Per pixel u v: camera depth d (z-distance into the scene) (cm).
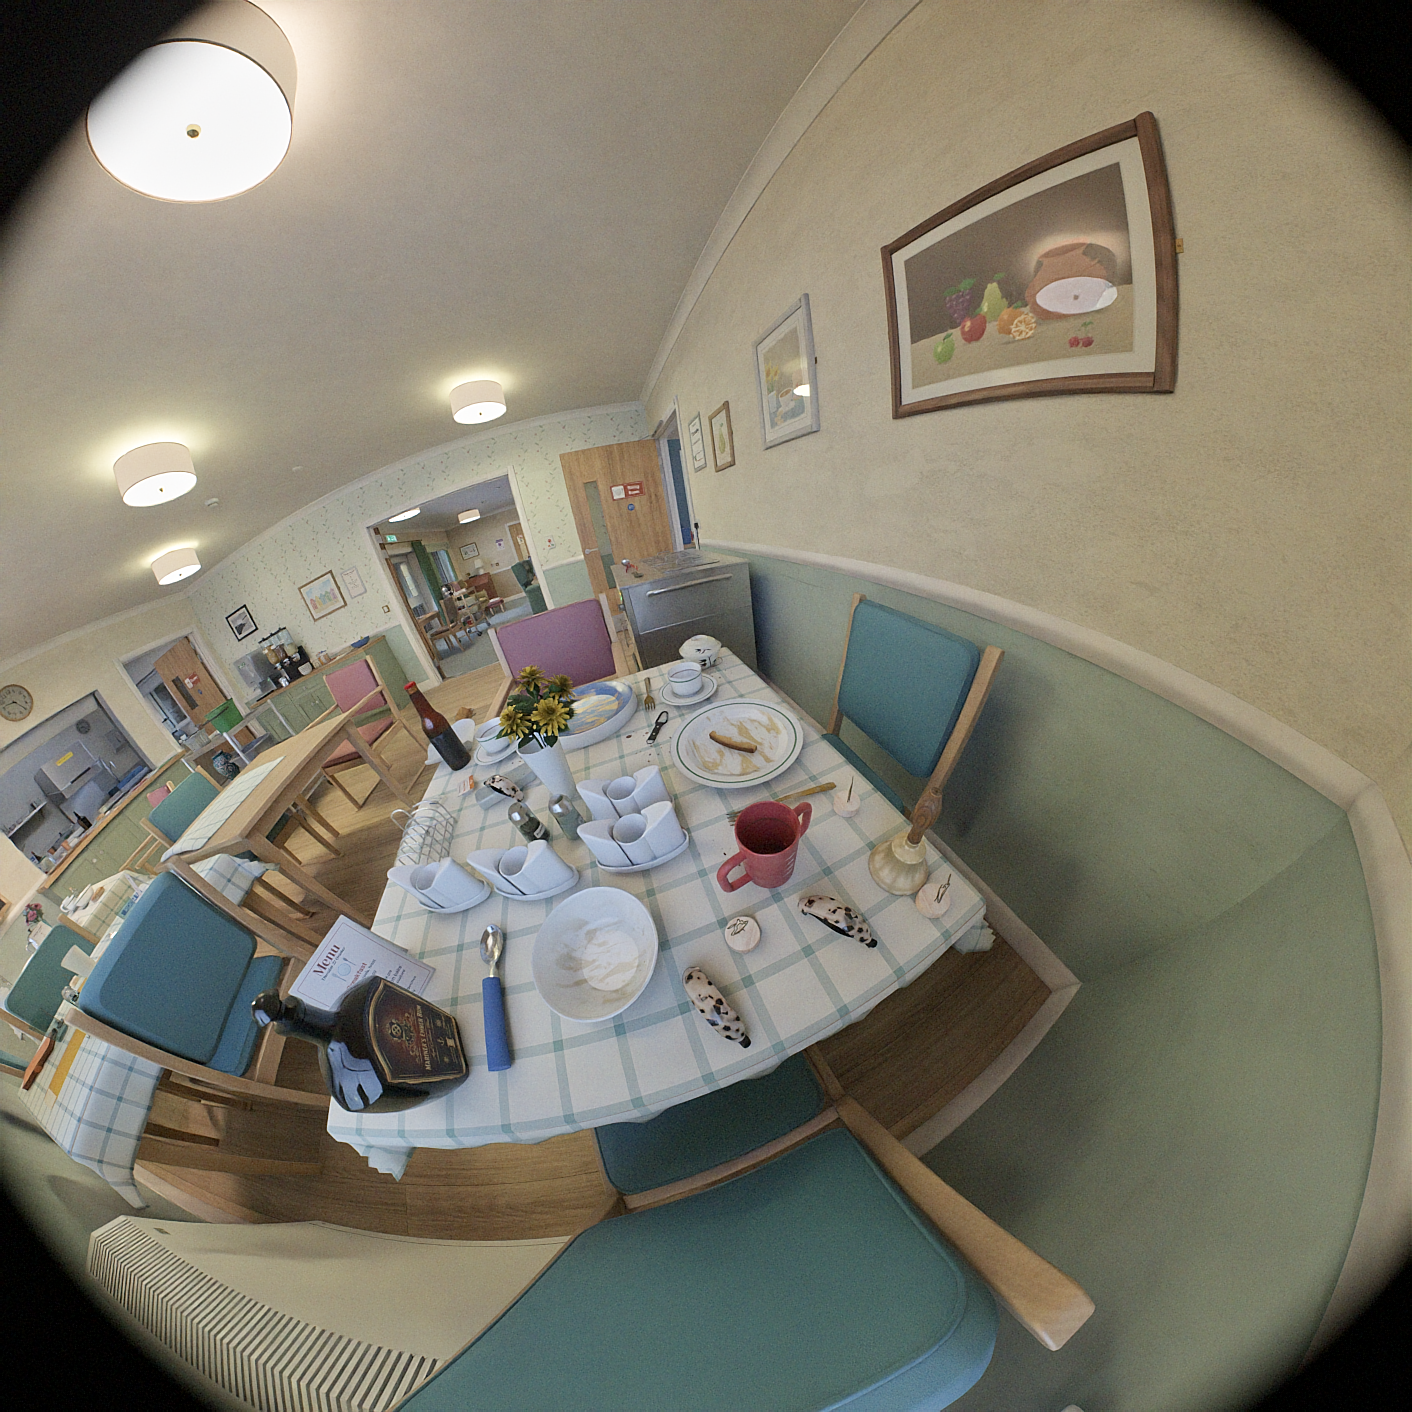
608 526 296.5
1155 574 27.6
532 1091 17.3
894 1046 56.1
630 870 39.1
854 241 38.7
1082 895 48.4
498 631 111.2
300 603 192.8
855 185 26.7
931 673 61.1
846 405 73.1
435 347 85.8
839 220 36.7
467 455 222.1
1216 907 19.9
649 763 58.6
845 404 73.2
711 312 104.2
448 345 89.3
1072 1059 26.4
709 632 161.2
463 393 128.7
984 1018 54.9
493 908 34.8
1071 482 34.9
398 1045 12.9
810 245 47.8
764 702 67.5
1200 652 23.6
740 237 63.3
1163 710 30.9
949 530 63.6
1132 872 37.2
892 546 82.2
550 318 101.8
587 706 77.9
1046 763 56.2
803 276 57.0
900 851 32.5
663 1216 12.4
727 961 29.5
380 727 148.8
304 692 202.2
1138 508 26.6
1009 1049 44.7
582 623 123.7
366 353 62.6
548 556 310.8
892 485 73.1
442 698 280.7
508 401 178.8
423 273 42.2
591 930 32.3
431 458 206.4
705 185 41.6
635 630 145.3
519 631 114.3
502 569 735.6
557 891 36.5
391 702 158.8
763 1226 9.1
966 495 55.7
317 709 216.7
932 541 69.3
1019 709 60.7
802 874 37.5
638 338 144.8
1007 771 67.1
